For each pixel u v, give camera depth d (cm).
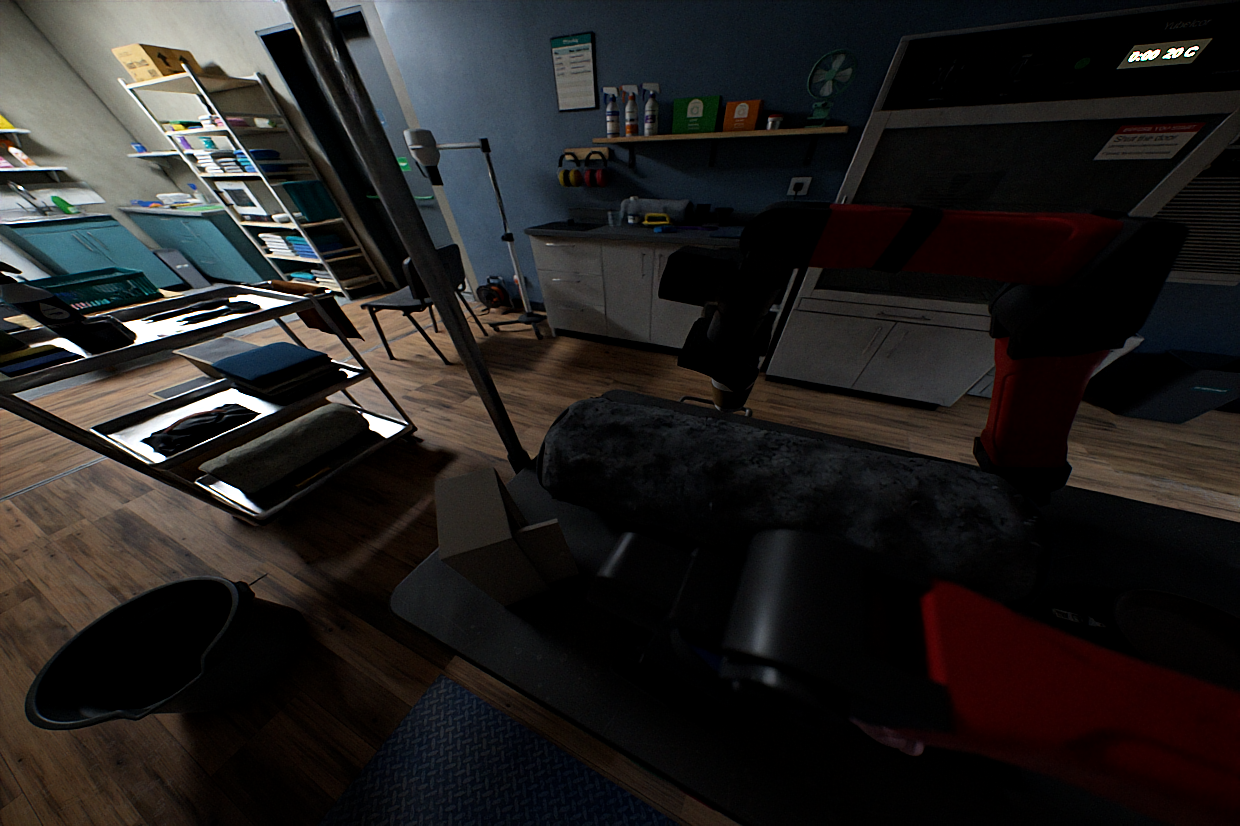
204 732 83.2
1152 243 23.2
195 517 134.4
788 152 165.0
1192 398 154.3
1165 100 87.2
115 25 261.6
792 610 13.8
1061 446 37.7
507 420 52.9
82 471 156.6
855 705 13.0
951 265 29.2
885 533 31.6
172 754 80.2
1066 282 26.9
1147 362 169.8
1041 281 27.5
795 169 168.6
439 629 39.6
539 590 41.5
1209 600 40.1
